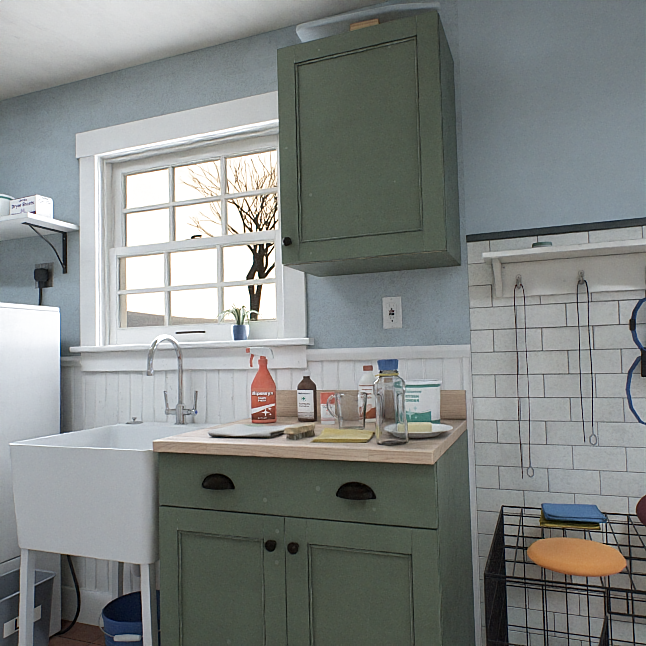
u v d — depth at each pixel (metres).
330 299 2.120
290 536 1.472
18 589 2.140
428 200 1.663
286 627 1.468
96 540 1.723
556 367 1.828
